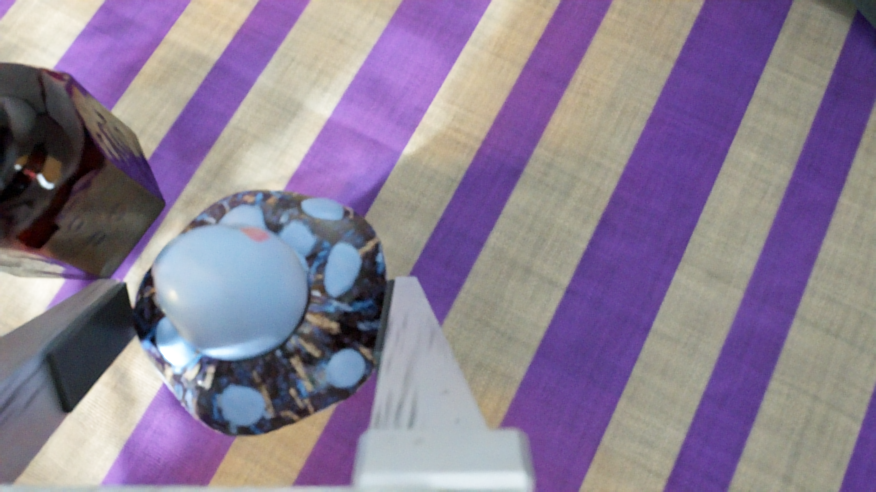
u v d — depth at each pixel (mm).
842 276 190
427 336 126
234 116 205
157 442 179
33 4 217
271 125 204
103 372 143
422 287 190
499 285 190
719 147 202
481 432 94
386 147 202
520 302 189
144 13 216
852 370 183
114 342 148
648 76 208
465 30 213
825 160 200
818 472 176
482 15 215
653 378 183
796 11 215
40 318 135
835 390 182
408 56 211
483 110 205
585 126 204
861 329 186
